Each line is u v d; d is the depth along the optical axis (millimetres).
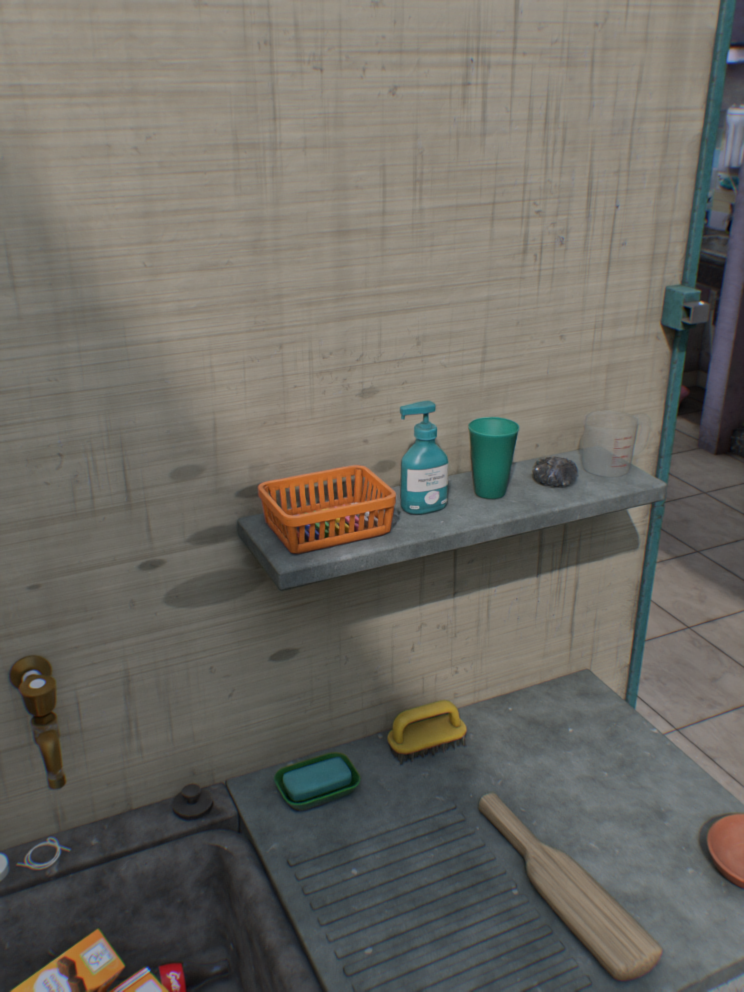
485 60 1252
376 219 1273
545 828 1437
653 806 1478
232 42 1110
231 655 1444
